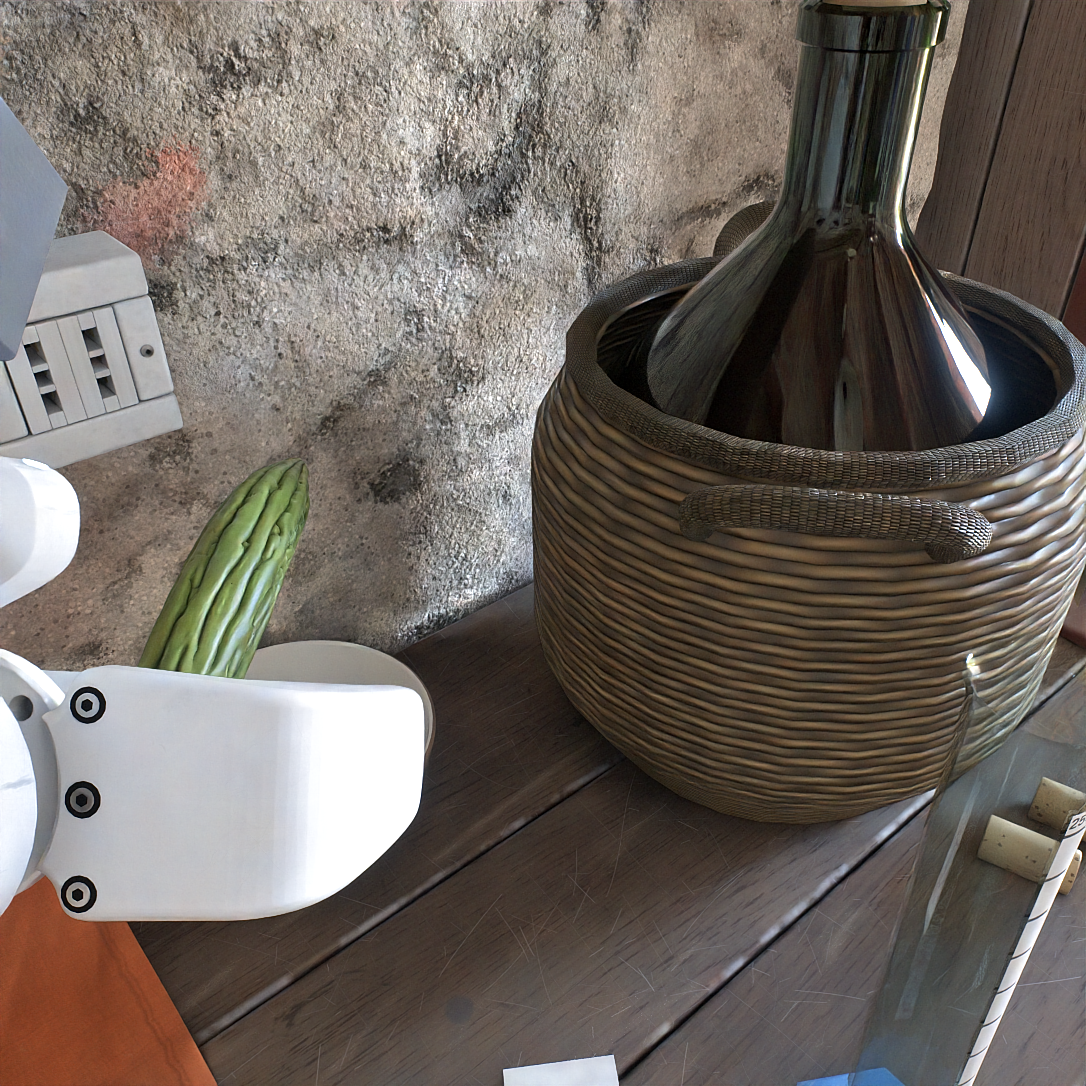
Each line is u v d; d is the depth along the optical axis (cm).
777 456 40.8
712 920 51.2
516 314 63.5
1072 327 67.0
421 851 54.8
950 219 91.3
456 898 52.4
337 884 23.3
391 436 61.5
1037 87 81.8
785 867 53.8
